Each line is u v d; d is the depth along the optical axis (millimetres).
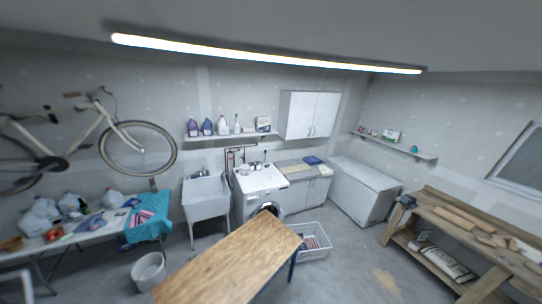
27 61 1483
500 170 1991
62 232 1692
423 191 2504
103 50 1615
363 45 804
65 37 1502
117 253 2273
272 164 2785
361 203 2821
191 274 1413
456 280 2023
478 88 2009
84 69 1620
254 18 511
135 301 1838
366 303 1958
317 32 618
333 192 3389
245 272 1450
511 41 643
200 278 1390
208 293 1304
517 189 1891
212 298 1278
